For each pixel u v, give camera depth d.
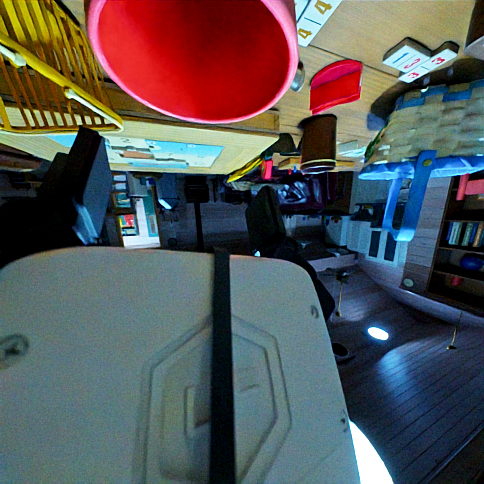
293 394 0.052
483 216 1.732
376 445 1.786
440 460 1.536
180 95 0.139
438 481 1.101
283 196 2.626
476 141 0.240
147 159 0.424
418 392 2.376
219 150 0.375
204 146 0.349
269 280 0.066
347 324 4.577
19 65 0.105
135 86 0.115
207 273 0.056
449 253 1.954
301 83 0.222
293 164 0.626
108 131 0.198
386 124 0.305
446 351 3.222
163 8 0.119
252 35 0.123
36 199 0.055
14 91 0.183
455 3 0.154
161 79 0.128
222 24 0.130
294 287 0.071
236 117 0.149
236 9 0.124
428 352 3.320
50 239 0.053
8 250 0.051
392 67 0.224
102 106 0.161
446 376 2.568
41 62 0.114
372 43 0.190
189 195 4.746
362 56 0.206
